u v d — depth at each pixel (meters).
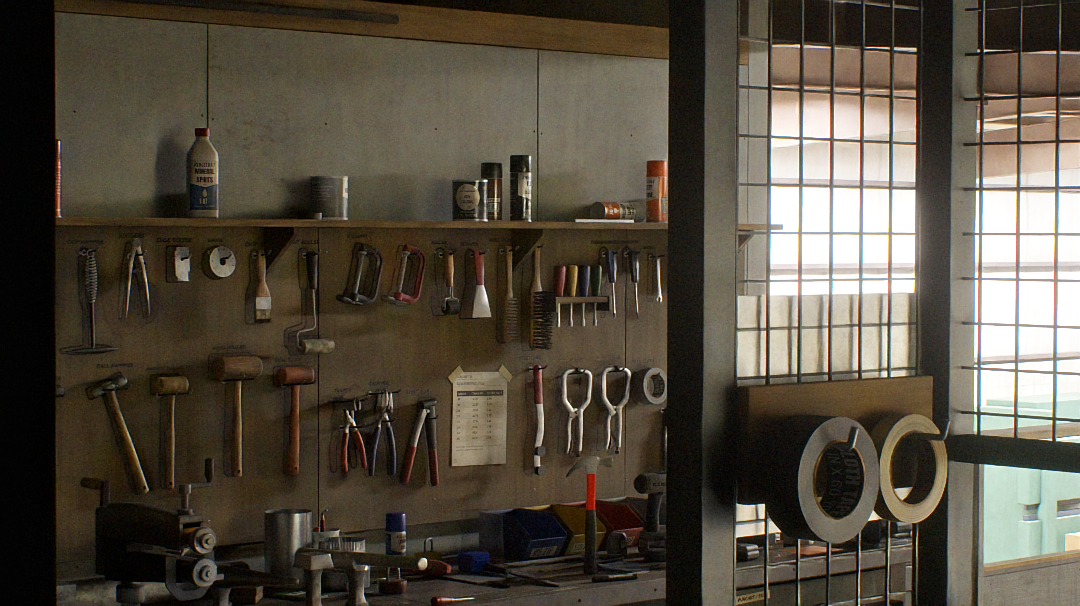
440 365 6.811
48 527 0.666
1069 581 9.281
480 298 6.850
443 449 6.827
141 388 6.110
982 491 8.849
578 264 7.182
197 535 5.075
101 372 6.026
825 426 2.320
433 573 6.404
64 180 5.975
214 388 6.268
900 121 26.035
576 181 7.214
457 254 6.845
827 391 2.406
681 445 2.325
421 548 6.824
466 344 6.878
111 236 6.036
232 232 6.295
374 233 6.630
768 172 2.396
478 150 6.935
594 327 7.236
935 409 2.587
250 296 6.341
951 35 2.563
